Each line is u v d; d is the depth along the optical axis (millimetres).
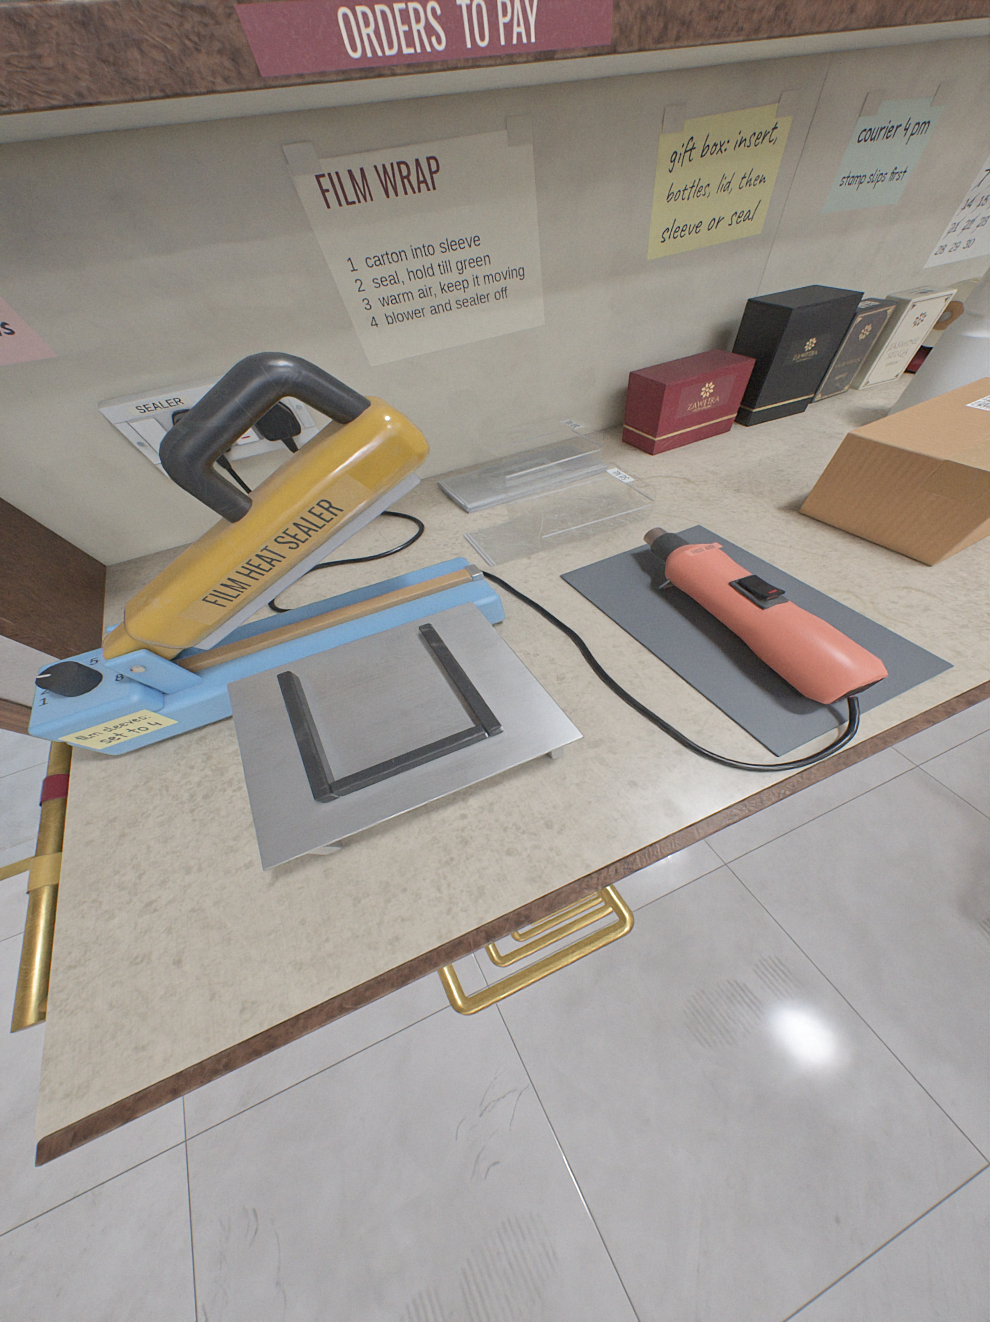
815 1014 817
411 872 261
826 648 277
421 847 270
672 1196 694
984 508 332
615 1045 813
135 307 343
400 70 194
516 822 275
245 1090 817
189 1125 793
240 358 394
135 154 286
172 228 317
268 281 360
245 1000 228
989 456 328
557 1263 662
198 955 243
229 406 193
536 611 395
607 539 454
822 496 423
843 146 445
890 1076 758
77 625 400
